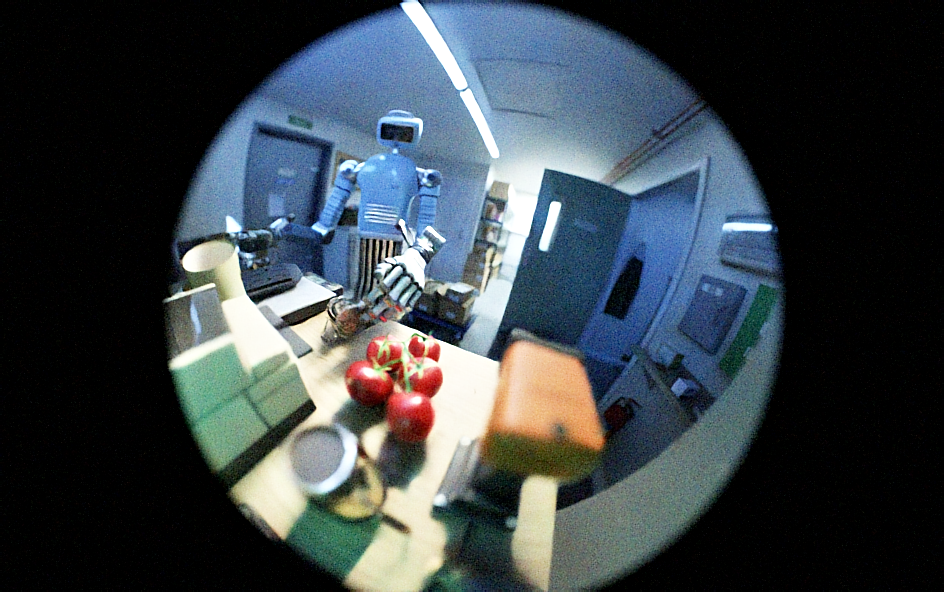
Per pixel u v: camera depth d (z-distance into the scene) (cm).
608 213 149.1
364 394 18.4
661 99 40.4
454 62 65.5
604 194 144.4
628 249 168.8
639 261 165.5
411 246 43.8
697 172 51.1
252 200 105.4
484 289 365.4
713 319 40.8
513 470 7.6
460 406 25.6
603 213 151.2
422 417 16.8
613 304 191.9
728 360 27.7
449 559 7.6
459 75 77.8
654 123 62.4
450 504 12.2
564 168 212.2
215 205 63.2
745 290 27.8
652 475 8.1
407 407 16.7
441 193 320.0
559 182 157.8
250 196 101.1
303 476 6.2
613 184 185.5
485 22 32.0
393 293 30.3
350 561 5.0
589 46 31.8
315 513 7.5
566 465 6.4
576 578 5.5
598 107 77.7
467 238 335.9
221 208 70.4
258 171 96.4
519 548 9.0
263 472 7.8
